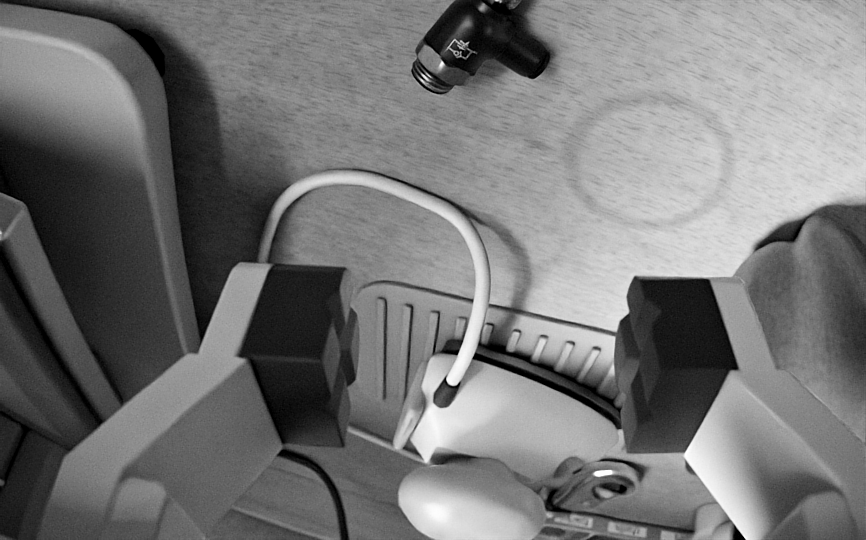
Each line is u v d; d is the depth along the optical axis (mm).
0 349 168
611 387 289
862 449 51
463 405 265
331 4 166
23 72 167
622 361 80
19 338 151
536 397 273
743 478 63
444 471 250
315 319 68
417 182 217
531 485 422
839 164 165
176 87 202
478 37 149
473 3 146
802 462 54
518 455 271
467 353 230
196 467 61
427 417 267
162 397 59
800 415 56
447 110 189
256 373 66
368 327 293
